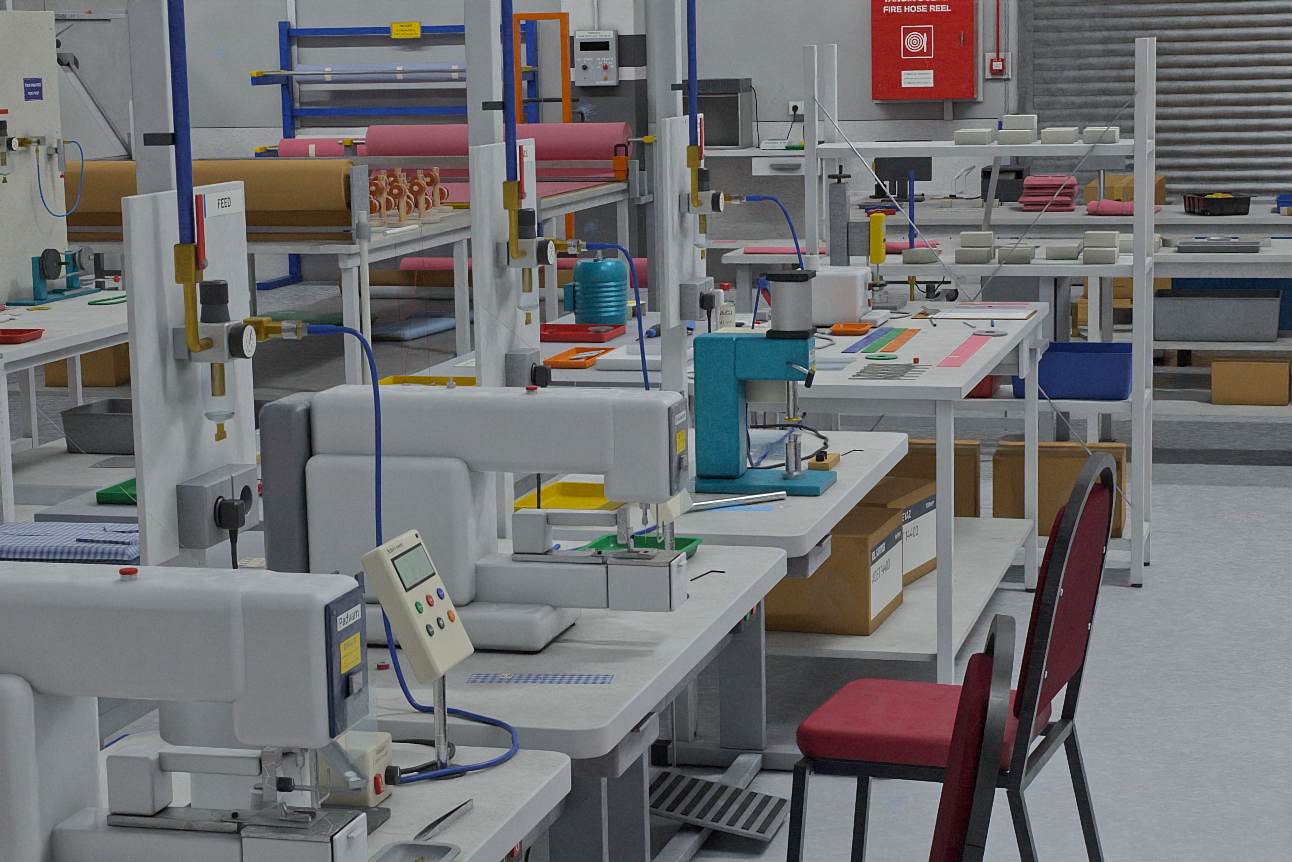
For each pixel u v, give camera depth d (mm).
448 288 13743
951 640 5864
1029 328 6994
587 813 4501
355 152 14558
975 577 6724
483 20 4468
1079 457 7599
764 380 4977
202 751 2545
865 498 6561
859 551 6070
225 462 3398
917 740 4252
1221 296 11896
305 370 10914
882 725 4323
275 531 3818
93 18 15486
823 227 16264
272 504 3813
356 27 17375
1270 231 11198
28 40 8641
